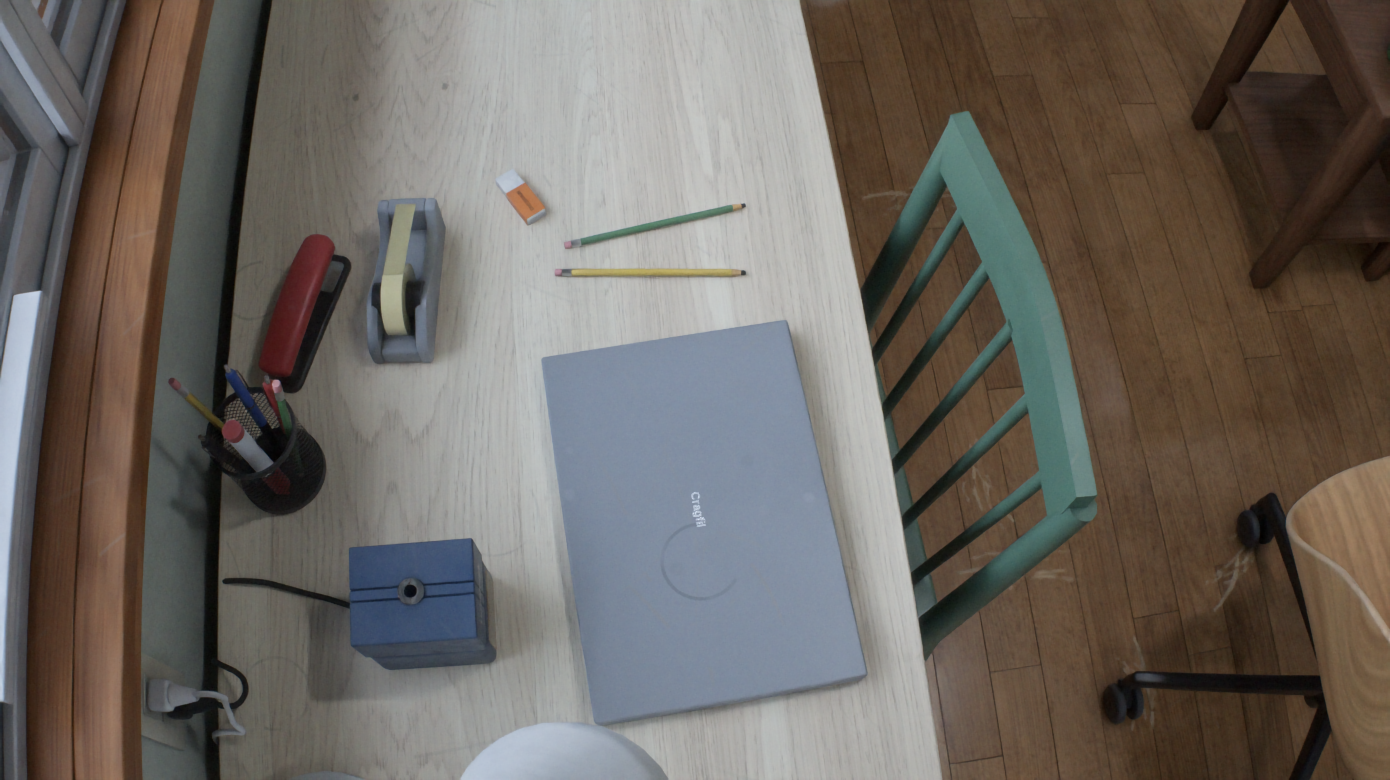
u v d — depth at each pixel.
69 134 0.879
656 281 1.099
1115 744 1.627
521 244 1.115
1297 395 1.869
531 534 0.996
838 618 0.944
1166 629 1.701
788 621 0.943
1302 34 2.235
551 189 1.142
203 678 0.986
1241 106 1.934
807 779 0.911
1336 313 1.939
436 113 1.182
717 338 1.049
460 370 1.060
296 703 0.930
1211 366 1.890
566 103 1.187
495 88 1.196
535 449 1.028
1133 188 2.041
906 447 1.244
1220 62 1.950
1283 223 1.813
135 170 0.904
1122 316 1.928
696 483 0.992
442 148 1.163
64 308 0.849
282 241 1.118
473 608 0.862
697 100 1.189
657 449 1.005
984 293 1.943
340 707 0.930
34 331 0.778
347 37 1.229
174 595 0.947
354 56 1.217
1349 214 1.843
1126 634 1.699
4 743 0.685
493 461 1.023
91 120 0.918
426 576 0.872
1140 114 2.115
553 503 1.008
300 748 0.914
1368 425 1.845
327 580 0.976
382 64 1.211
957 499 1.791
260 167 1.156
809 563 0.963
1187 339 1.912
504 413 1.042
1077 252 1.980
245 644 0.950
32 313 0.784
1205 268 1.972
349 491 1.010
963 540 1.125
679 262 1.108
